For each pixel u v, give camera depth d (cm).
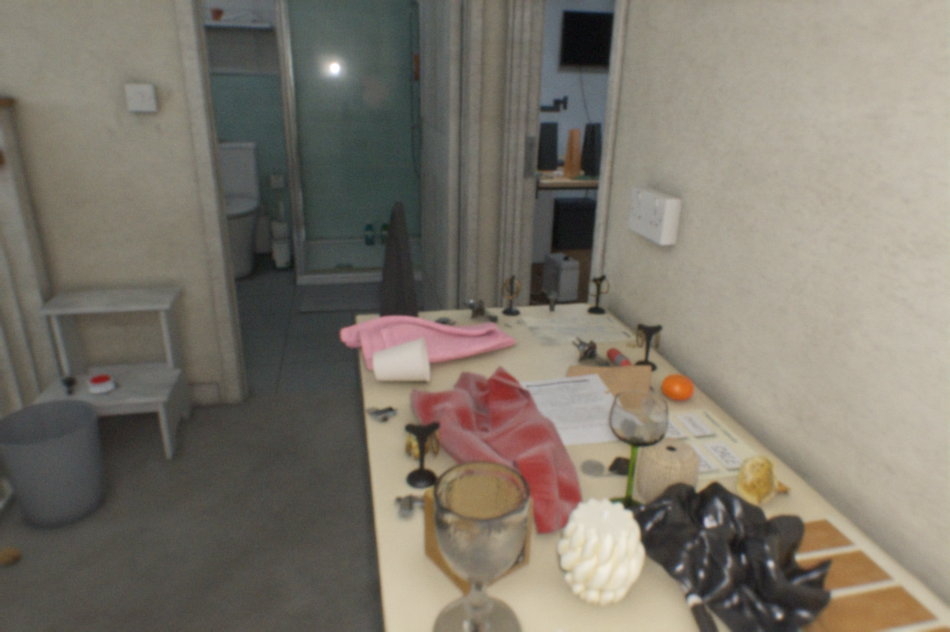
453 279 265.8
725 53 102.5
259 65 425.5
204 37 209.1
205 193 221.8
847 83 78.5
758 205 96.4
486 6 221.1
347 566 171.1
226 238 233.1
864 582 69.2
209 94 215.2
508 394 95.5
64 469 177.5
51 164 209.8
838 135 80.3
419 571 69.4
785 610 64.1
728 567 63.7
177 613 155.0
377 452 90.9
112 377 209.0
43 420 192.1
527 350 126.0
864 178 76.7
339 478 208.0
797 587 62.0
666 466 78.1
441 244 280.1
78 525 183.5
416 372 108.5
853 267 79.1
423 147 320.2
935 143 67.4
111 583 163.4
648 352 118.8
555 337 132.5
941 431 68.5
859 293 78.4
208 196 222.4
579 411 102.7
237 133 436.7
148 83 207.5
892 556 75.6
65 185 212.9
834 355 83.0
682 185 117.5
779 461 91.4
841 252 80.9
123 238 222.6
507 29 223.0
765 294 95.9
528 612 64.5
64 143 208.4
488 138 237.5
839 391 82.4
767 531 66.8
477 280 256.8
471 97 229.5
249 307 354.3
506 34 224.6
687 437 96.6
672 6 117.6
